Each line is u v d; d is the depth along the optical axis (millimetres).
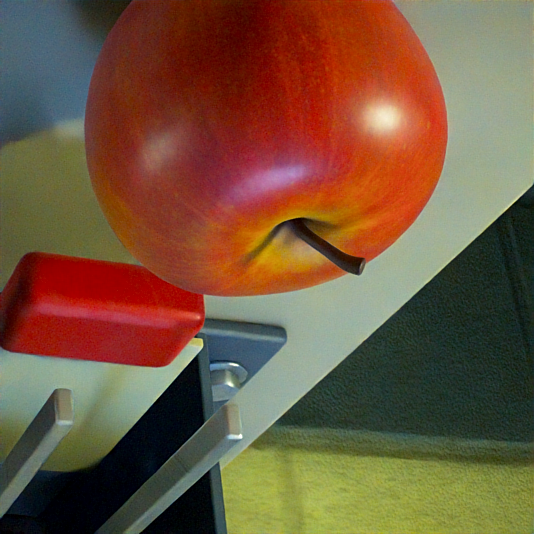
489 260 839
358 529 681
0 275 333
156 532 369
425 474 721
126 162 207
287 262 223
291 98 196
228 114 197
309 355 399
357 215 214
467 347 788
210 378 356
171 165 202
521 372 799
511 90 287
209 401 351
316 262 224
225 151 198
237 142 197
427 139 211
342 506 684
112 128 209
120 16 225
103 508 415
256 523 654
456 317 798
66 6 245
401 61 206
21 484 256
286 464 682
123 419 330
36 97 269
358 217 214
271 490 669
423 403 748
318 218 214
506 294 830
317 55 198
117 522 297
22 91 267
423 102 209
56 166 292
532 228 877
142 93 204
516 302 830
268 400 426
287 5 202
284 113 196
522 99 291
